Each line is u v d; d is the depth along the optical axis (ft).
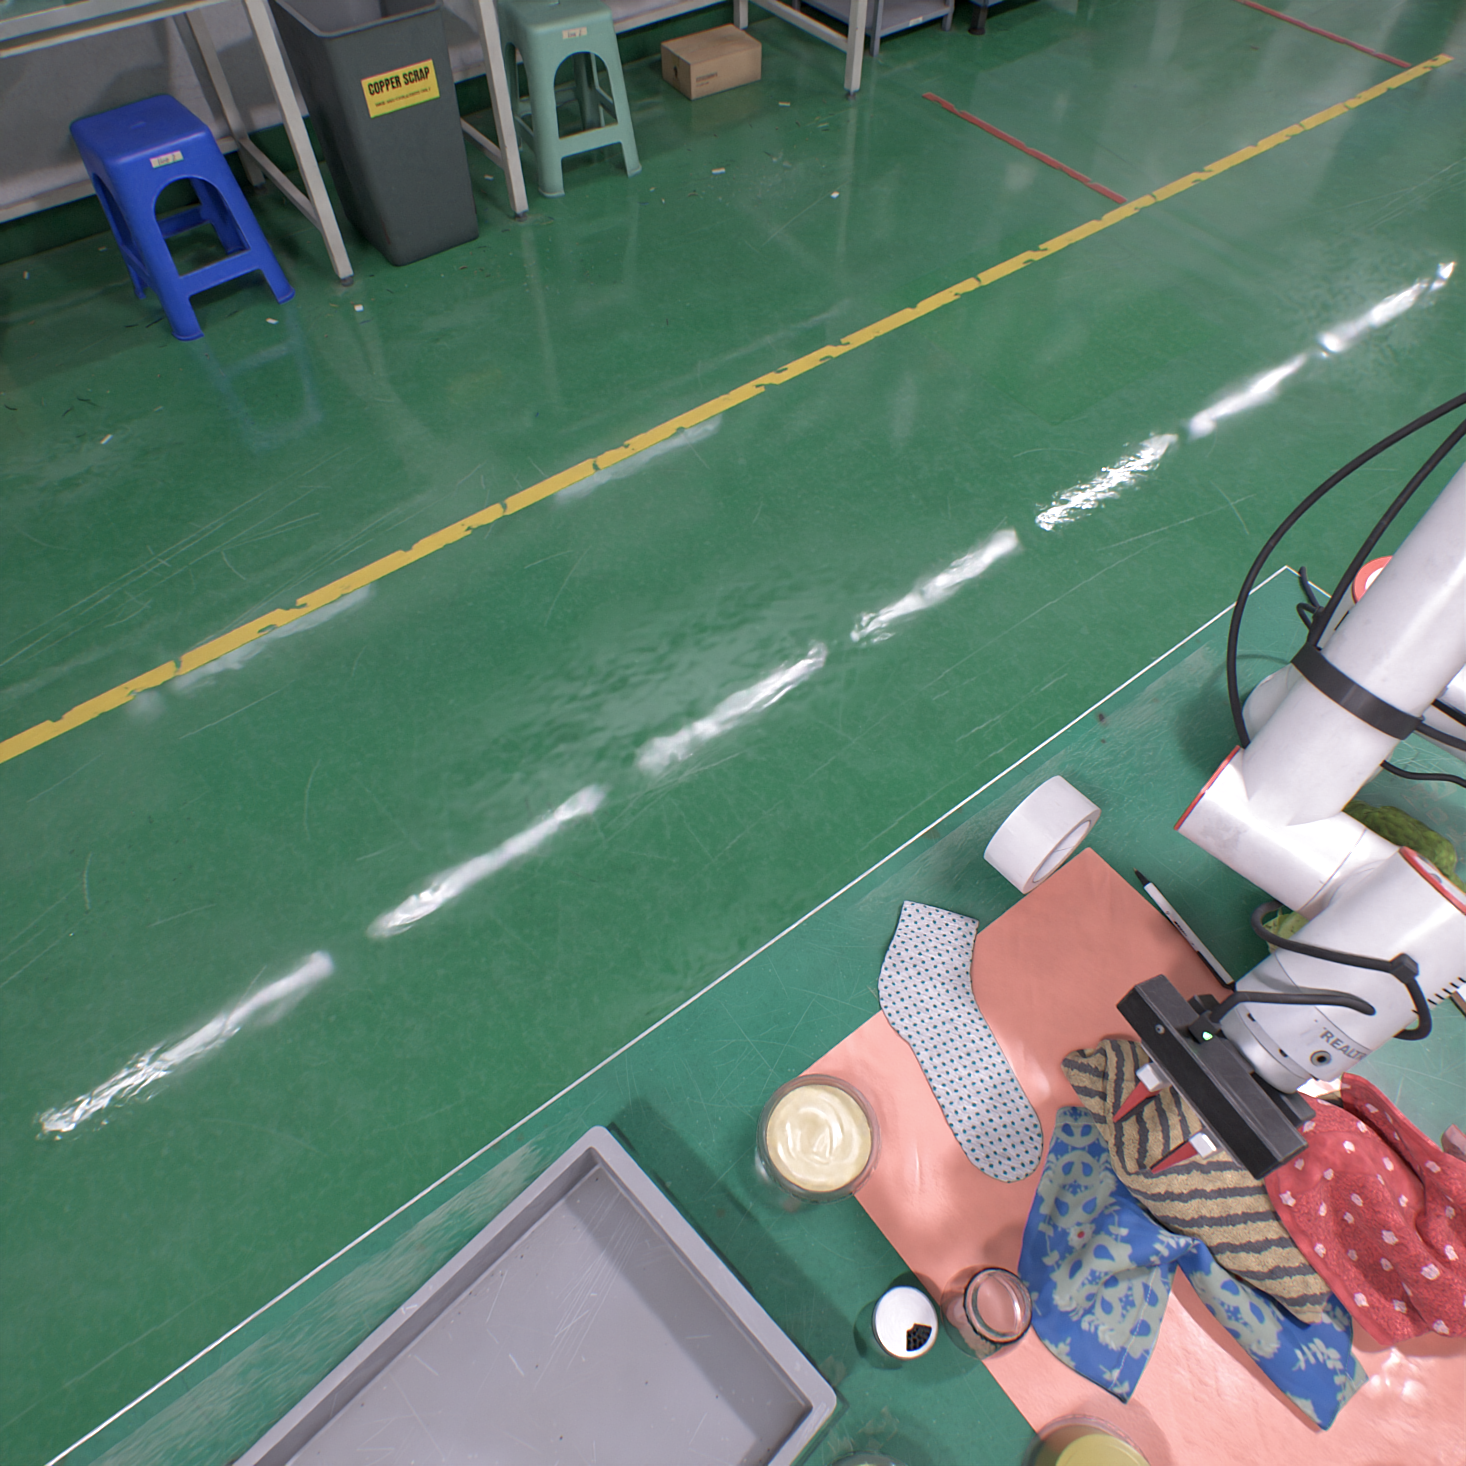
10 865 6.116
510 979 5.730
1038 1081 2.905
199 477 8.083
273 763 6.543
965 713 6.796
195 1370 2.497
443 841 6.228
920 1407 2.461
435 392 8.700
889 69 12.273
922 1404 2.465
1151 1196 2.637
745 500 7.950
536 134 10.131
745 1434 2.407
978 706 6.829
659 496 7.972
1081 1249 2.580
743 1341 2.516
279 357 8.975
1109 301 9.518
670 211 10.387
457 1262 2.432
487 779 6.483
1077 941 3.149
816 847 6.218
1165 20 13.124
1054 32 12.900
